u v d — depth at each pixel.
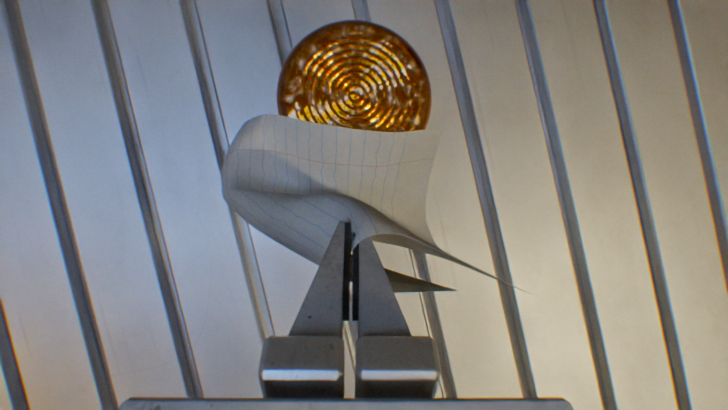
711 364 0.344
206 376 0.317
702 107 0.341
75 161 0.308
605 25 0.339
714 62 0.341
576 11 0.333
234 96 0.316
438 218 0.327
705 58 0.340
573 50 0.333
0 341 0.309
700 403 0.344
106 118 0.310
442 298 0.328
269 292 0.319
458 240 0.328
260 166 0.239
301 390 0.109
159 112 0.312
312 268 0.321
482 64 0.328
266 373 0.106
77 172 0.309
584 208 0.335
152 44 0.311
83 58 0.308
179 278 0.315
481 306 0.330
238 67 0.316
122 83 0.322
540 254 0.333
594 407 0.338
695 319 0.343
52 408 0.310
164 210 0.313
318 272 0.139
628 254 0.338
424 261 0.328
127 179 0.311
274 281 0.319
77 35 0.307
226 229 0.316
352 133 0.218
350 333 0.336
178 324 0.327
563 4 0.332
